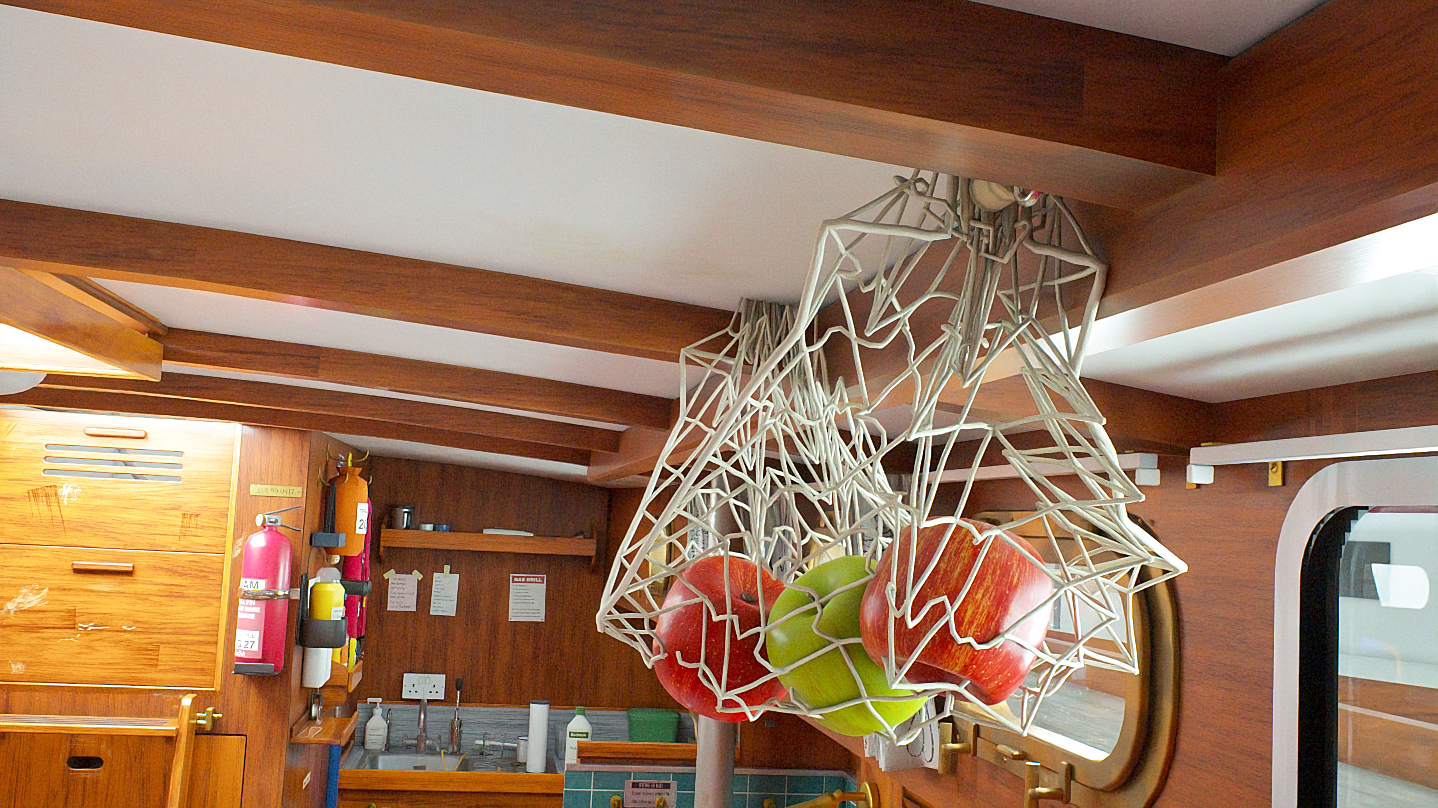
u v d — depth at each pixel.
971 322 0.462
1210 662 0.919
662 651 0.638
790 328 0.803
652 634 0.636
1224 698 0.899
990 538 0.509
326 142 0.598
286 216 0.773
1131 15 0.355
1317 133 0.323
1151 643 0.987
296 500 3.183
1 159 0.710
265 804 3.117
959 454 1.442
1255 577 0.872
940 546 0.494
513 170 0.606
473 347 1.283
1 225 0.816
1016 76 0.361
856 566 0.591
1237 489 0.900
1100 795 1.055
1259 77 0.350
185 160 0.667
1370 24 0.305
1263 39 0.356
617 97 0.372
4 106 0.603
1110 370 0.882
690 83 0.353
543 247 0.768
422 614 4.761
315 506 3.379
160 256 0.830
